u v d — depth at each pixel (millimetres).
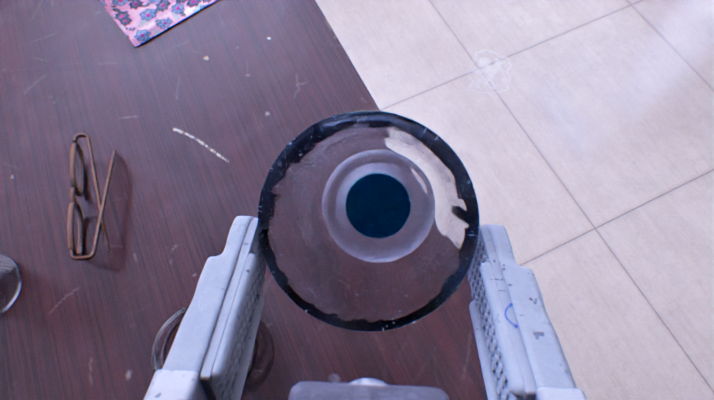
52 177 458
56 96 497
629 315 1093
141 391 376
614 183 1228
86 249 426
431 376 373
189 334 129
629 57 1389
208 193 445
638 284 1121
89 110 488
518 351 126
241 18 532
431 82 1377
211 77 500
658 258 1144
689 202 1200
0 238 434
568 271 1139
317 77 495
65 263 422
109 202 445
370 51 1431
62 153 468
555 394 114
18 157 468
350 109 478
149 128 477
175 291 408
